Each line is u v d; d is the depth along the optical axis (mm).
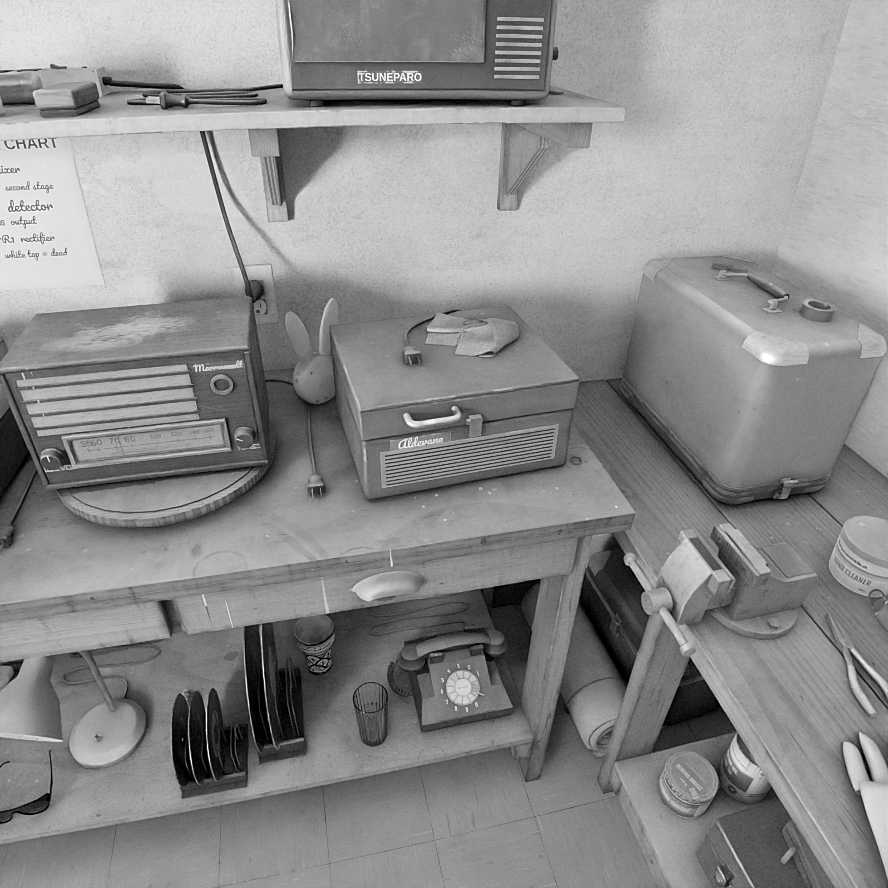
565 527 935
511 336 1015
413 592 940
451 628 1581
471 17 739
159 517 872
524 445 977
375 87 771
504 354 994
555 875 1298
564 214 1257
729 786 1283
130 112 751
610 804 1421
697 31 1114
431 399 882
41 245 1073
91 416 851
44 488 974
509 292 1327
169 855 1313
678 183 1272
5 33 899
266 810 1398
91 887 1255
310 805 1410
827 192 1258
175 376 847
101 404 845
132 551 867
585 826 1381
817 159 1271
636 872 1303
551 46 776
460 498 972
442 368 953
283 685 1434
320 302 1248
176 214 1098
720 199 1312
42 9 894
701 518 1092
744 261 1259
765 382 968
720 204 1319
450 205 1197
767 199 1336
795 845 1052
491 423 938
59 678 1436
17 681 1040
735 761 1251
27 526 903
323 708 1394
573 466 1044
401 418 884
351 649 1525
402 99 861
